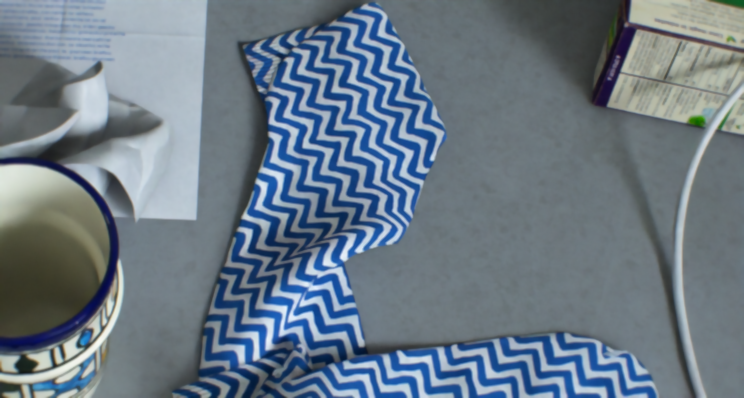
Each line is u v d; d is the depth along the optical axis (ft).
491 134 2.733
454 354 2.528
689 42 2.585
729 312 2.623
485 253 2.627
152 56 2.734
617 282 2.627
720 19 2.604
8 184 2.215
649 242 2.669
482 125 2.740
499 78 2.788
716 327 2.608
